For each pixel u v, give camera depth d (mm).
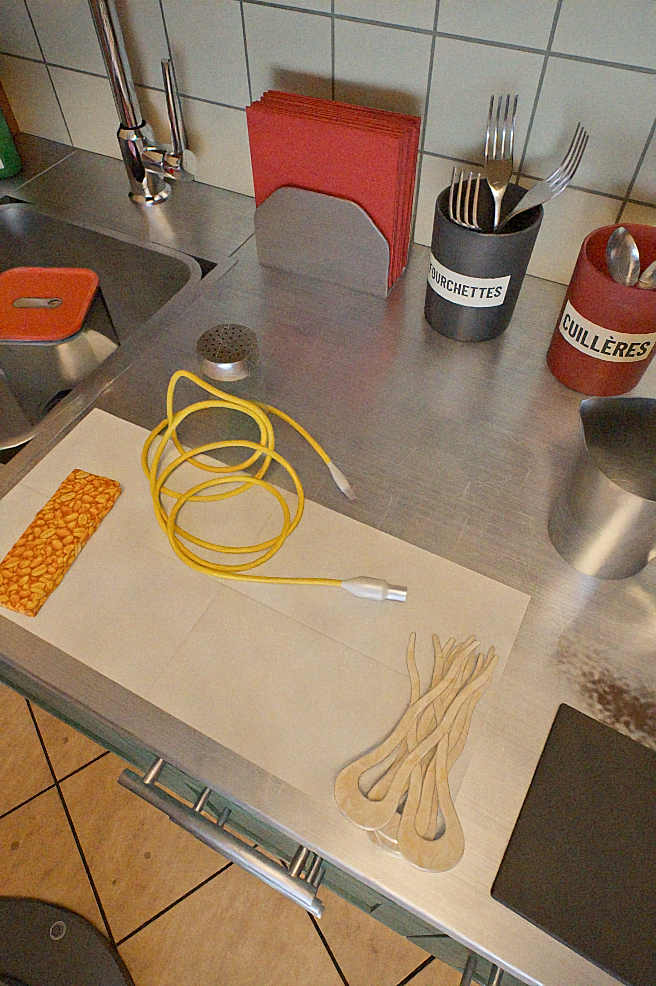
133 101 675
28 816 1166
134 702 398
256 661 413
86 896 1090
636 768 367
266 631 425
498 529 472
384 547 464
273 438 497
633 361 516
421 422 538
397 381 568
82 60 731
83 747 1238
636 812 353
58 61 749
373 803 339
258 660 413
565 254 624
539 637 421
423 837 339
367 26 558
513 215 541
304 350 594
